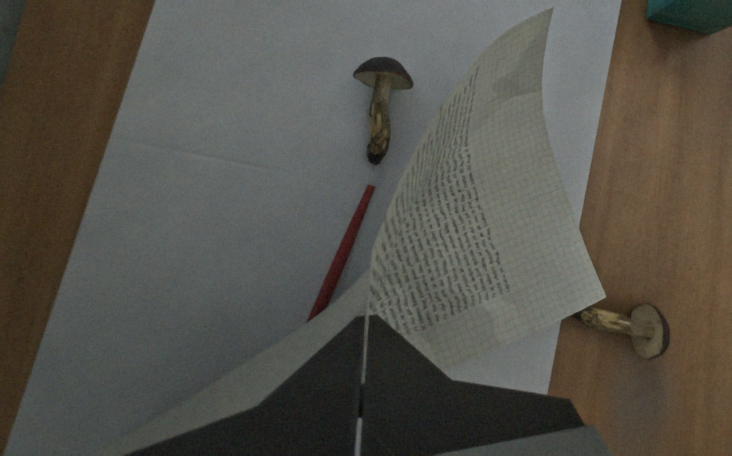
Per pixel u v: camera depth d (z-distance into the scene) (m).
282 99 0.244
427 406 0.069
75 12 0.226
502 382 0.258
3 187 0.214
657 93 0.298
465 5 0.272
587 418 0.269
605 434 0.270
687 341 0.288
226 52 0.240
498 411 0.068
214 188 0.233
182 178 0.230
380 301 0.245
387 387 0.074
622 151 0.288
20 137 0.217
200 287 0.228
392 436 0.061
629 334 0.258
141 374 0.219
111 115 0.226
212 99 0.236
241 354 0.229
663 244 0.290
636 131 0.292
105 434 0.214
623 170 0.288
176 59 0.234
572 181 0.278
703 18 0.283
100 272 0.219
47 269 0.215
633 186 0.288
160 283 0.224
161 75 0.232
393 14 0.262
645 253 0.286
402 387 0.075
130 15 0.232
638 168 0.290
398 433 0.062
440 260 0.255
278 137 0.242
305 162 0.244
